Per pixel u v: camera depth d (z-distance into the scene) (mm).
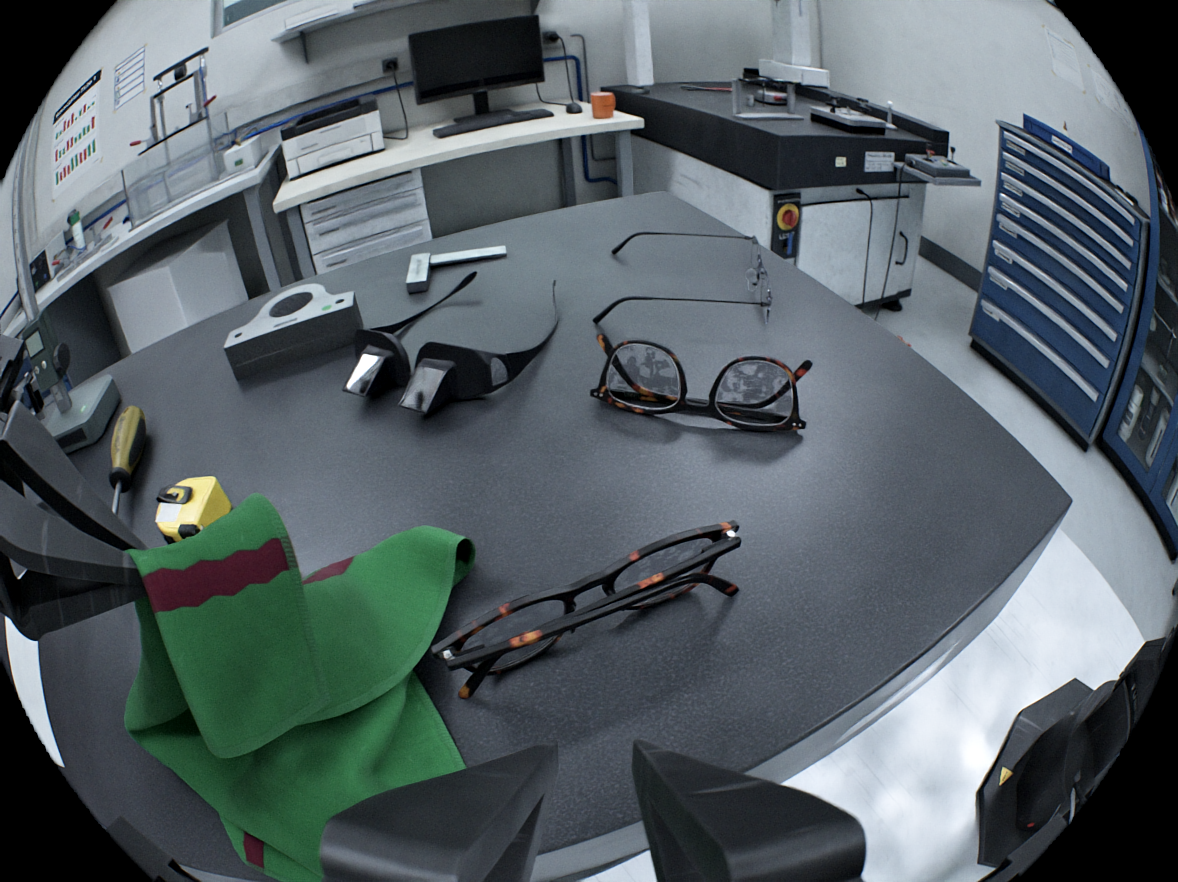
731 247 574
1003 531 270
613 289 513
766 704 222
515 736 221
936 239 2457
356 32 1806
